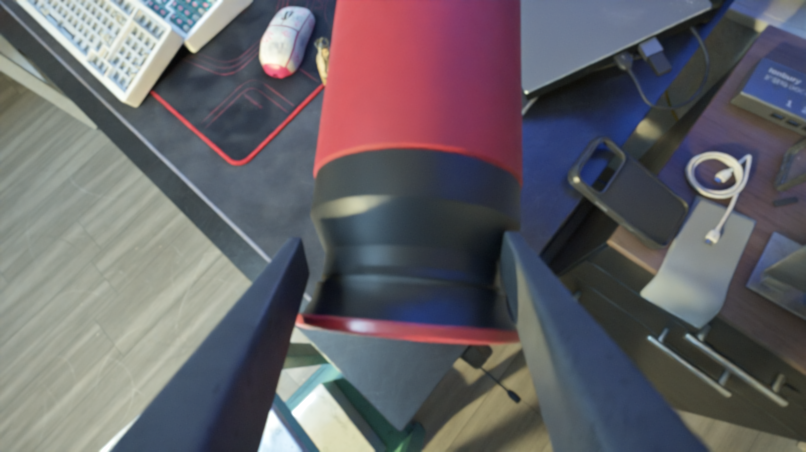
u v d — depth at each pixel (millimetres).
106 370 1241
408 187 99
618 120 513
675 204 487
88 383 1234
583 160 475
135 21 610
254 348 77
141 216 1419
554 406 74
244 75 609
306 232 511
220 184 552
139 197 1448
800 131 513
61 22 683
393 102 106
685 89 887
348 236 108
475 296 101
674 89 906
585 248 709
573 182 476
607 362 68
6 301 1369
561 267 834
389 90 107
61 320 1319
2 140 1628
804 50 557
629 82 530
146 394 1200
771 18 672
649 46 459
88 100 642
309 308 111
